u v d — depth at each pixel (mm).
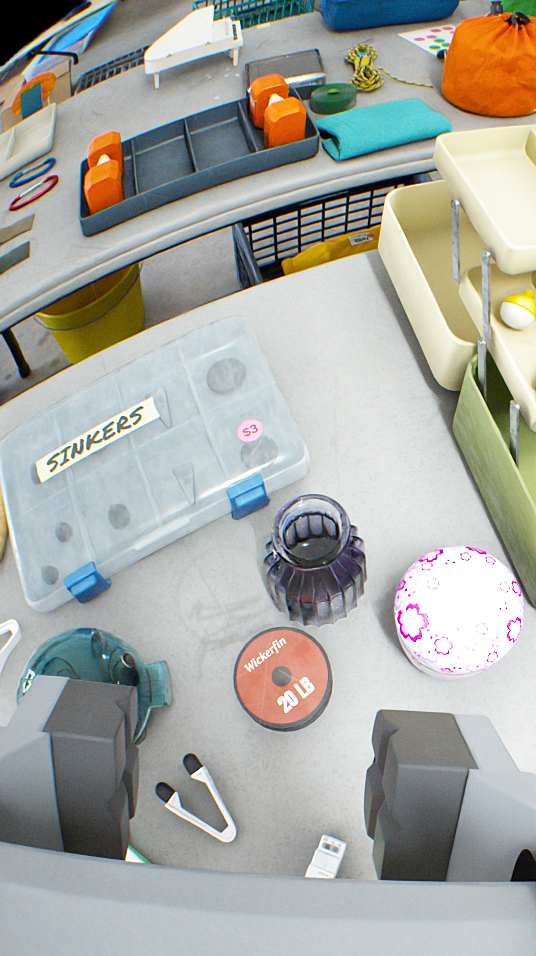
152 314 1371
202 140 661
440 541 614
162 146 648
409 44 783
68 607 531
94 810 73
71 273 598
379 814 92
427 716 96
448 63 682
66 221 602
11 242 580
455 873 90
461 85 699
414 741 89
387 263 614
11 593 520
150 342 595
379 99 733
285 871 532
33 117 590
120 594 545
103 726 73
